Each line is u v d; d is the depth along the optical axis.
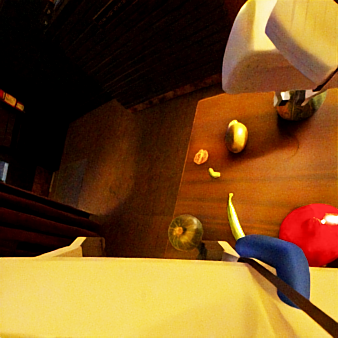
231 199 0.388
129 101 1.623
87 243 0.102
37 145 2.410
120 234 1.887
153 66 1.236
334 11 0.099
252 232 0.365
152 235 1.659
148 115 1.697
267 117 0.339
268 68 0.178
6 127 2.096
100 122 2.142
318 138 0.292
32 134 2.323
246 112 0.362
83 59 1.260
